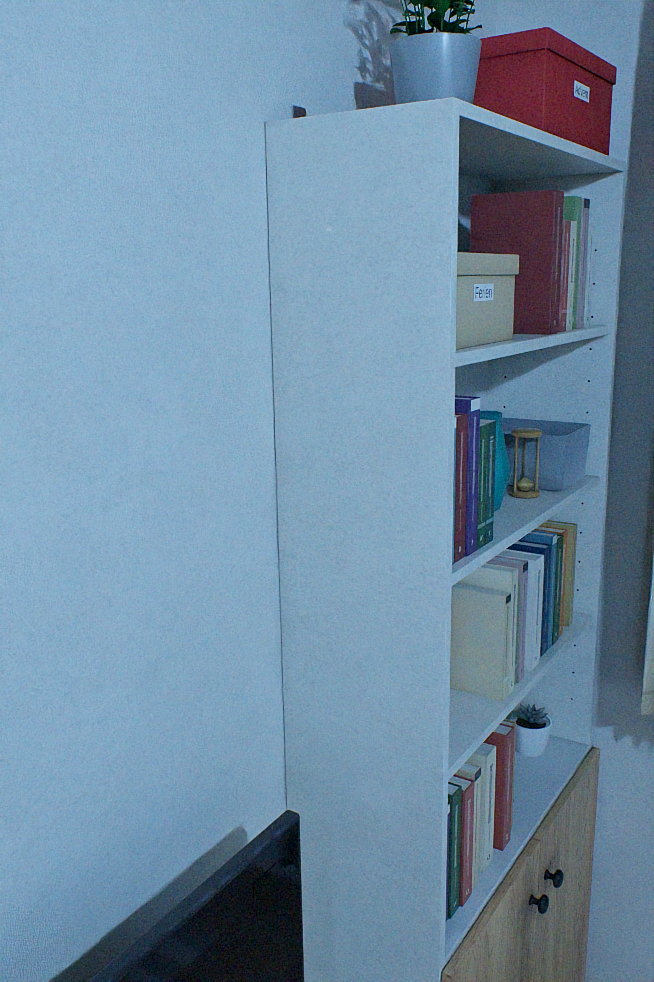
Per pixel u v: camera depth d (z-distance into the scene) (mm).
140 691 1114
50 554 967
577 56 1441
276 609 1351
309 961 1486
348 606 1285
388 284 1141
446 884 1408
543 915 1723
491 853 1567
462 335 1227
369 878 1374
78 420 978
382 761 1311
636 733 1932
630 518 1840
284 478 1299
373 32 1394
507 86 1391
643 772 1943
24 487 927
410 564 1213
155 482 1094
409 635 1238
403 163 1095
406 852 1323
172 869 1209
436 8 1196
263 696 1348
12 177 871
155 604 1119
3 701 936
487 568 1503
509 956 1564
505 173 1673
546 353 1824
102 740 1067
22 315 900
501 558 1569
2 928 969
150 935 934
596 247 1726
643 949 2033
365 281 1158
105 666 1057
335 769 1364
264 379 1258
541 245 1472
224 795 1292
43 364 929
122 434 1037
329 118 1136
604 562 1890
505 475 1540
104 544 1033
